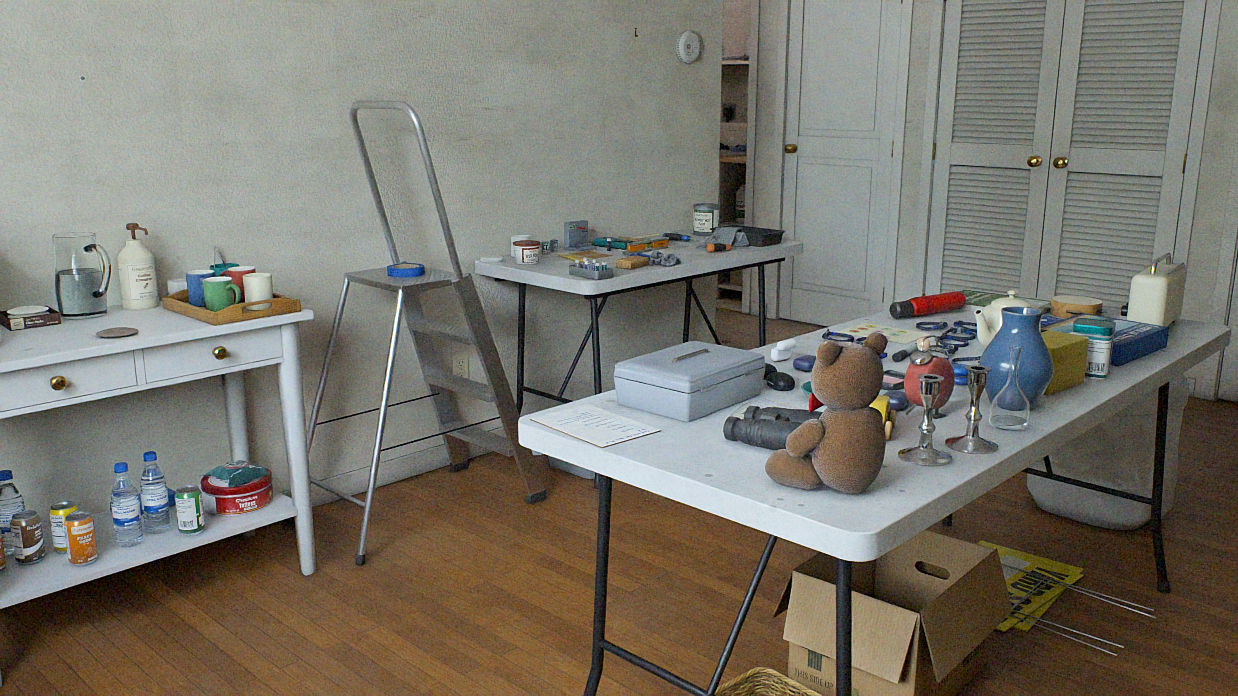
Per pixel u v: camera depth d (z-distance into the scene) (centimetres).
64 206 274.3
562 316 412.7
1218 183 447.8
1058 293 505.5
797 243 414.8
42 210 270.7
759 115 604.7
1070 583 291.2
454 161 362.5
